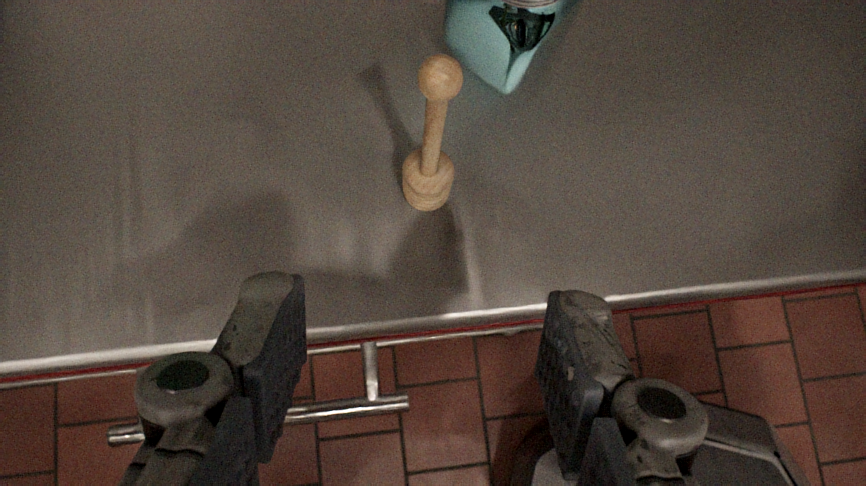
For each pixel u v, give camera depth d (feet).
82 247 0.833
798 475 2.973
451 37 0.822
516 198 0.873
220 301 0.827
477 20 0.743
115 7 0.903
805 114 0.918
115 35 0.894
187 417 0.326
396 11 0.921
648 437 0.333
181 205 0.850
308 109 0.885
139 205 0.847
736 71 0.927
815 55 0.938
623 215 0.875
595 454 0.333
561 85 0.910
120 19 0.899
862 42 0.946
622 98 0.910
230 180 0.860
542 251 0.860
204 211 0.850
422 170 0.768
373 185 0.867
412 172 0.784
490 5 0.713
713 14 0.944
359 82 0.897
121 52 0.890
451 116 0.893
